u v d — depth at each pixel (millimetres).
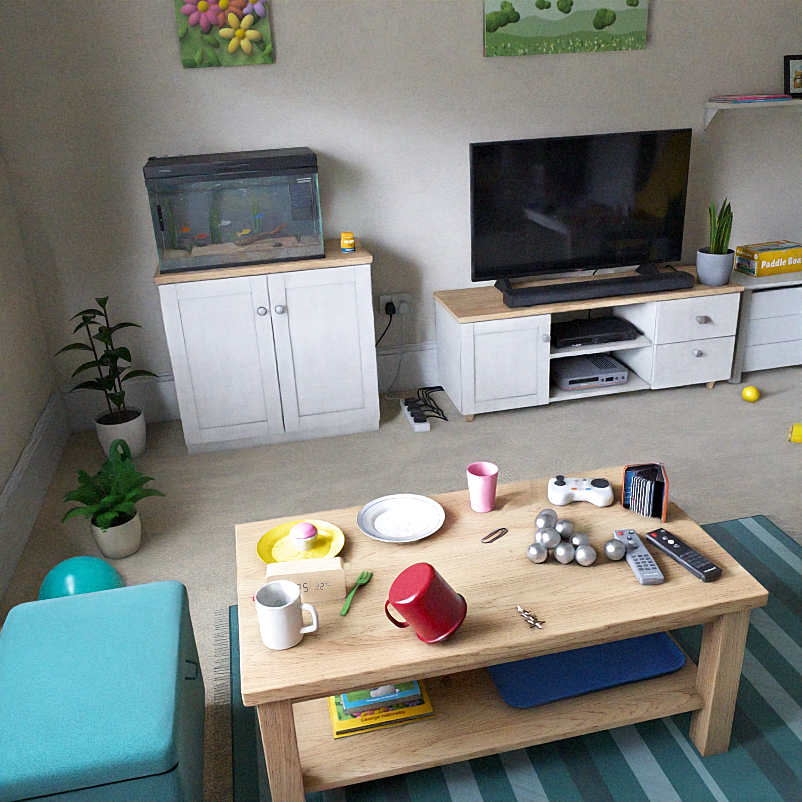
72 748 1297
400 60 3104
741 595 1480
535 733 1565
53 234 3076
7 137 2914
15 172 2964
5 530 2397
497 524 1752
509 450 3022
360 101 3131
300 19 2974
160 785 1327
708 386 3467
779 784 1582
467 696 1667
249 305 2909
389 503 1832
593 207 3254
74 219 3071
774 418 3161
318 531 1748
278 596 1450
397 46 3082
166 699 1397
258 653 1401
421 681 1695
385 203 3305
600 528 1716
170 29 2895
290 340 2985
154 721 1344
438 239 3412
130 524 2440
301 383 3067
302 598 1525
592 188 3222
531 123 3307
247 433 3090
